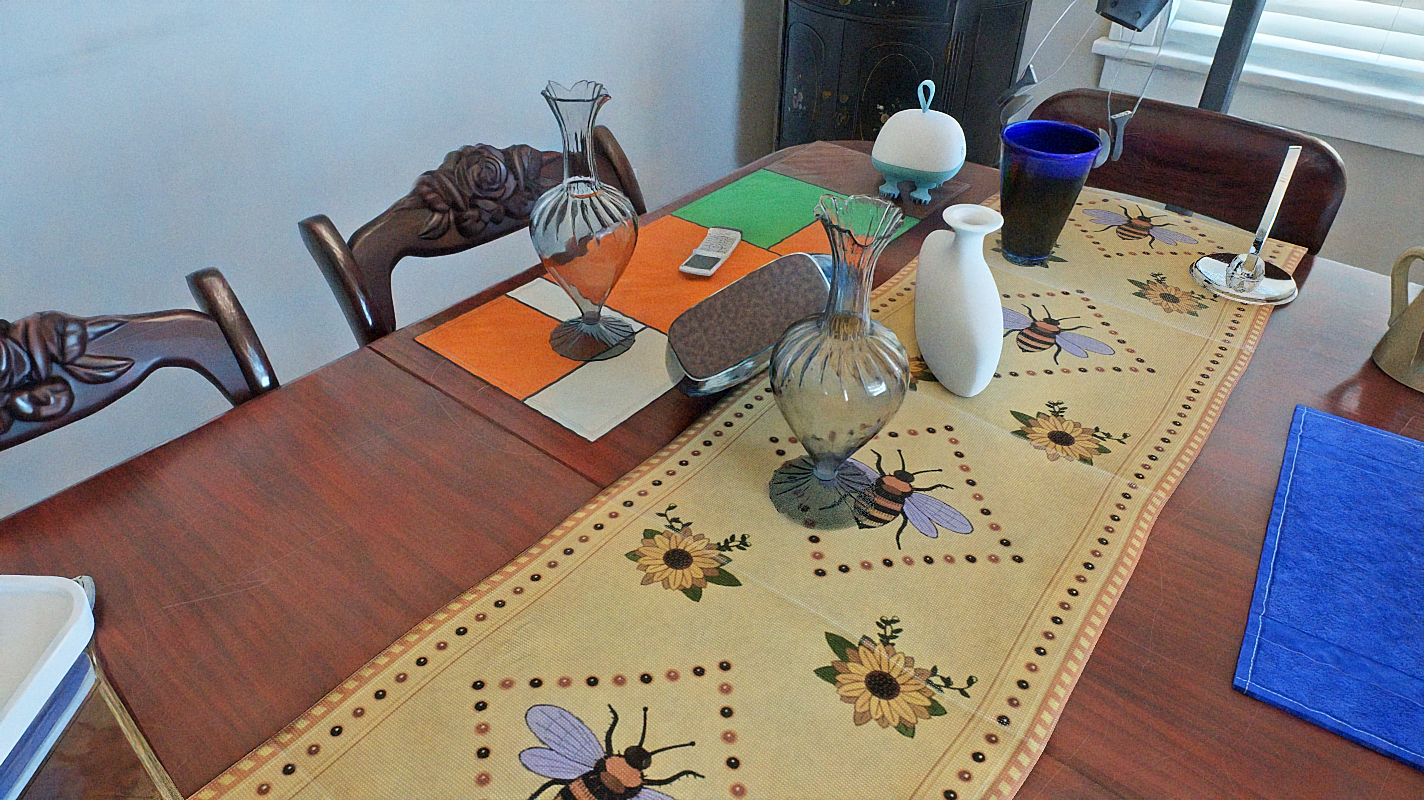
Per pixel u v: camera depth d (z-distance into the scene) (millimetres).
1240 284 923
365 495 660
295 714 511
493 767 486
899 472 689
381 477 676
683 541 626
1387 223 1898
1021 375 799
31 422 687
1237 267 933
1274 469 702
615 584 593
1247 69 1886
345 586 589
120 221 1437
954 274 761
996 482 682
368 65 1669
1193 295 923
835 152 1230
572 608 576
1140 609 585
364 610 573
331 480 672
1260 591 593
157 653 543
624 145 2293
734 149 2672
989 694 528
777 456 702
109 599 576
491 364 799
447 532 630
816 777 484
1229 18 1308
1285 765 495
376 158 1755
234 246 1600
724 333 631
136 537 621
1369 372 815
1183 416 752
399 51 1707
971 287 745
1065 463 701
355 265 858
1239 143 1076
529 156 988
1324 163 1016
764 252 984
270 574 596
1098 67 2119
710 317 633
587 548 618
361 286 859
